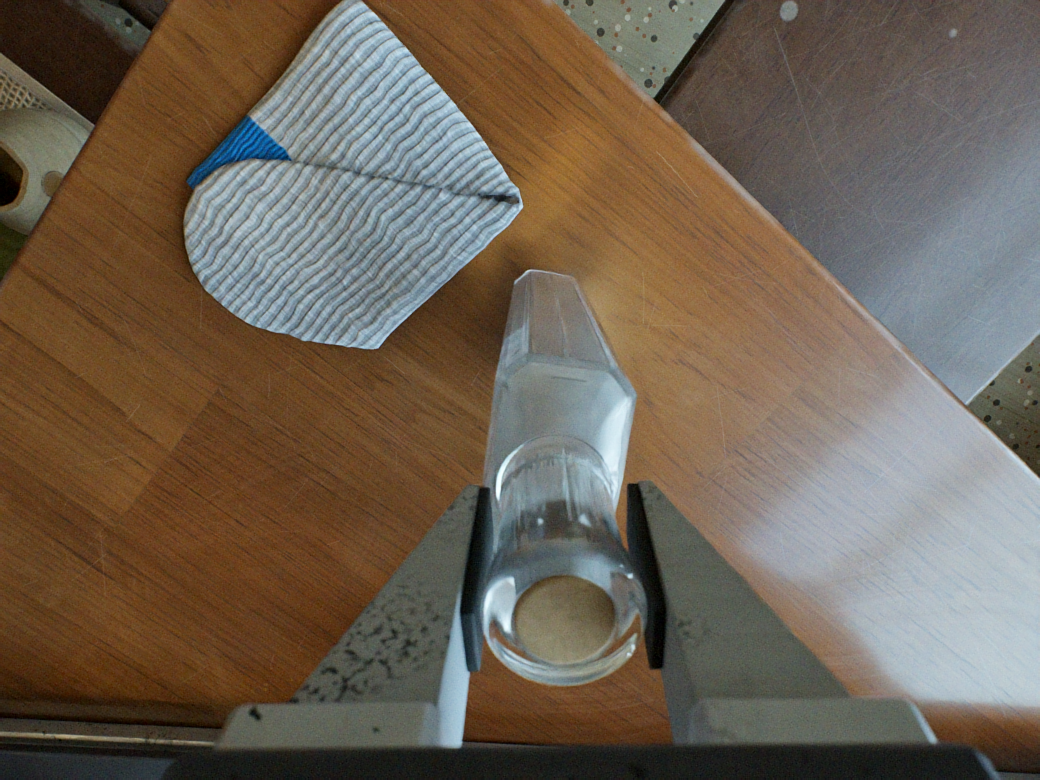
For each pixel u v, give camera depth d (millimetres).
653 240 283
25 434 312
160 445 313
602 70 263
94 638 347
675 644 85
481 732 365
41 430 311
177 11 257
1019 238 563
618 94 265
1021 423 1101
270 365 301
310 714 71
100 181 277
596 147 272
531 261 286
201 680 355
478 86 265
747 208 279
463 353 299
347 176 263
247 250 277
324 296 281
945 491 318
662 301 291
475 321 294
